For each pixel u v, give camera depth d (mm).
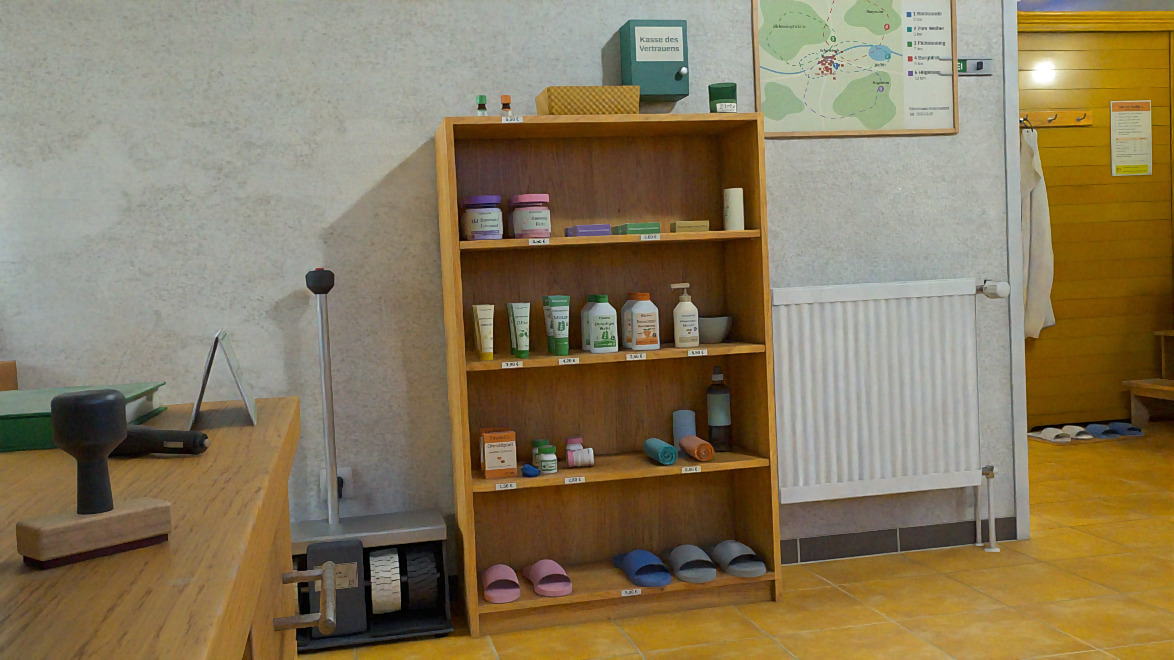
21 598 396
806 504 3155
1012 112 3242
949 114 3205
